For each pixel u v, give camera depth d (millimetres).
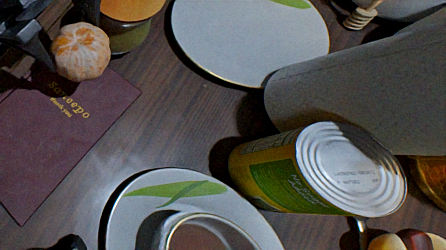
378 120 270
